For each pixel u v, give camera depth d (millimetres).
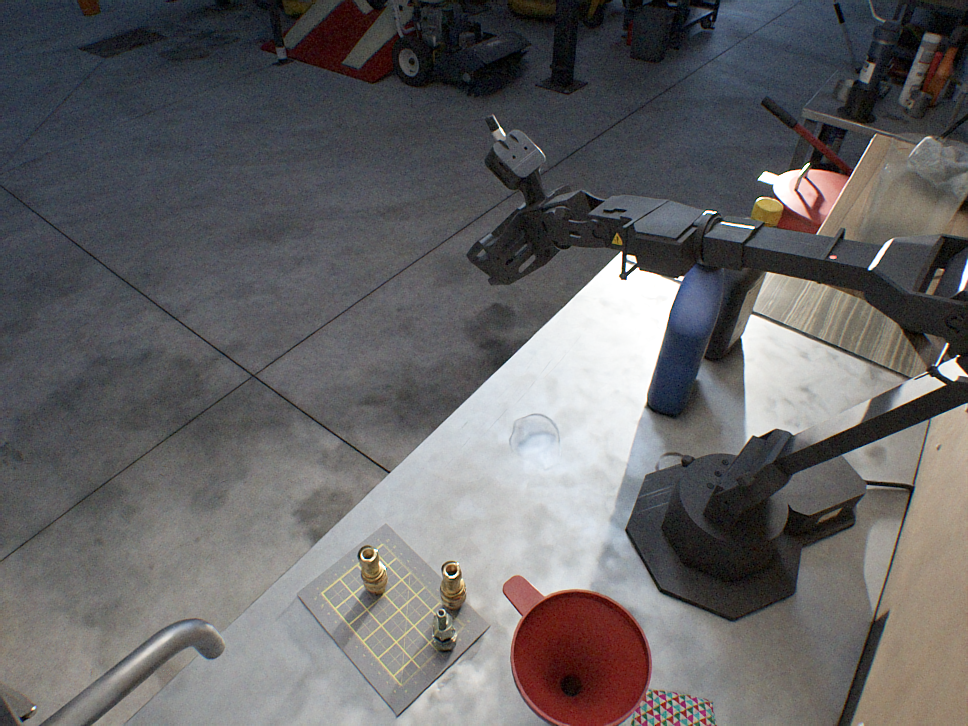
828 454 527
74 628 1498
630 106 3943
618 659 495
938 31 4894
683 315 761
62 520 1734
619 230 560
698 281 767
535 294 2504
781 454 575
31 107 4174
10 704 1196
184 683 600
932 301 372
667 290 1073
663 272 523
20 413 2039
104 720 1338
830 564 693
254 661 619
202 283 2576
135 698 1379
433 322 2381
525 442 829
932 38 1777
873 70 1739
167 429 1994
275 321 2391
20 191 3230
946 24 4822
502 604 667
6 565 1620
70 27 5780
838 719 568
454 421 859
